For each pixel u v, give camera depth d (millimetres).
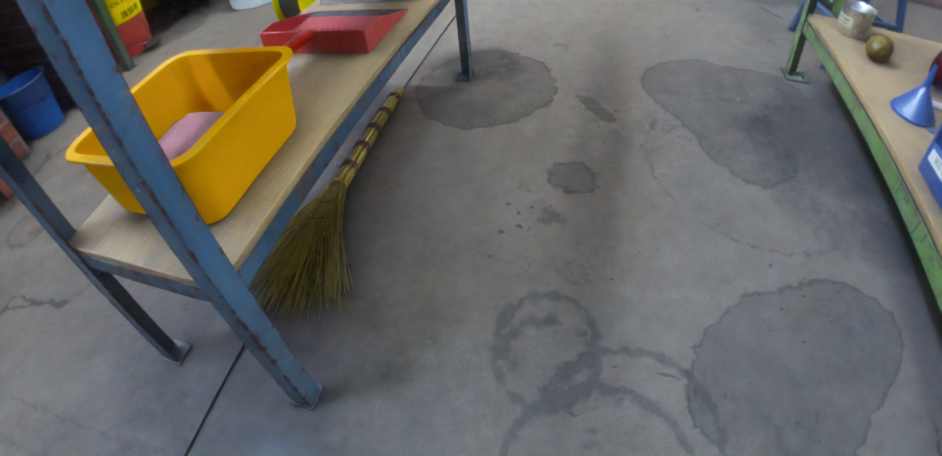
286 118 684
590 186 1063
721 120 1211
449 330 838
